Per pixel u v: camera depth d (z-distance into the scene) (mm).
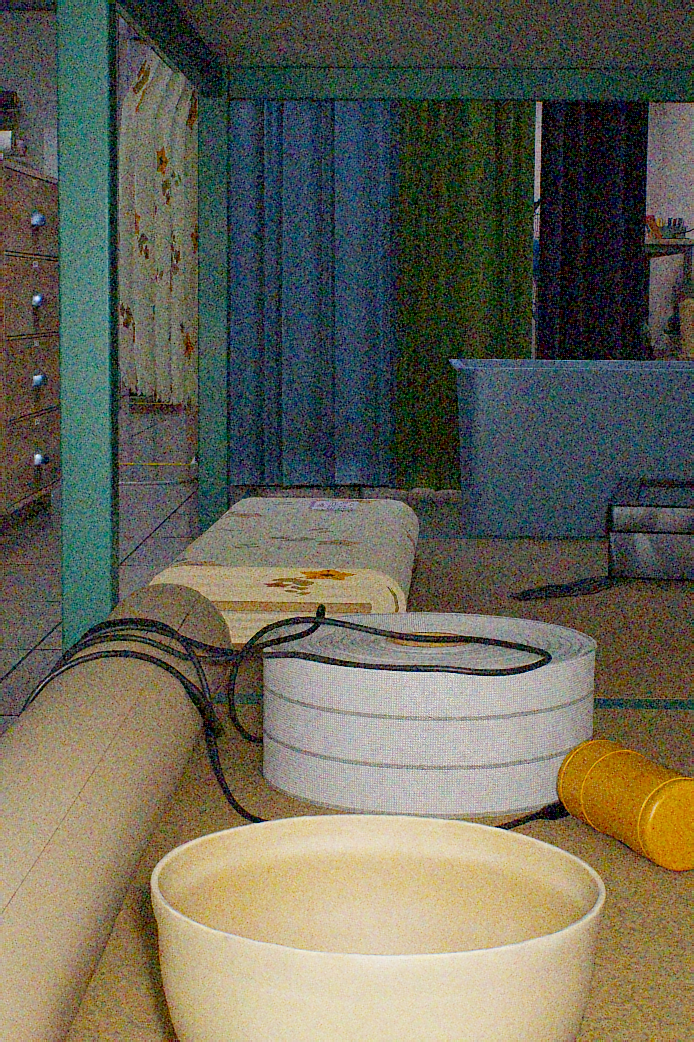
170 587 1394
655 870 1040
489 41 2179
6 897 701
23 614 3065
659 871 1038
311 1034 601
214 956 614
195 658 1184
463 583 2092
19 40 12633
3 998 634
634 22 2022
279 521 2077
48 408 4523
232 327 4998
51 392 4528
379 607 1706
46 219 4437
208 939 615
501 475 2643
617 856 1066
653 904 981
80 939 738
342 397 5039
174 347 5154
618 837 1067
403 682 1133
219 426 2480
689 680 1564
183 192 5108
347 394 5051
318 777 1165
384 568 1732
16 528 4208
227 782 1222
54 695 1031
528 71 2423
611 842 1093
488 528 2656
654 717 1424
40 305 4278
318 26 2071
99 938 789
